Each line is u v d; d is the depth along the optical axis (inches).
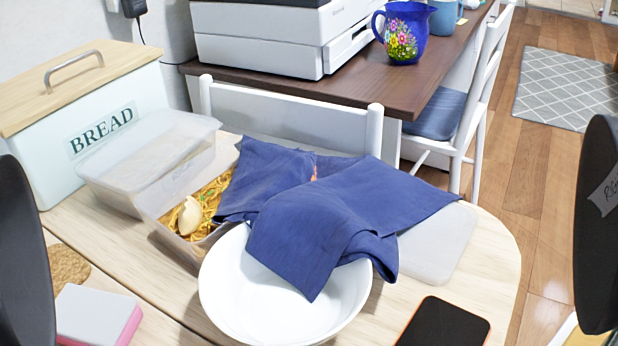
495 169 69.08
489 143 75.67
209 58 36.12
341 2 30.85
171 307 15.40
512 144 75.01
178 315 15.09
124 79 22.54
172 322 14.82
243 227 15.66
